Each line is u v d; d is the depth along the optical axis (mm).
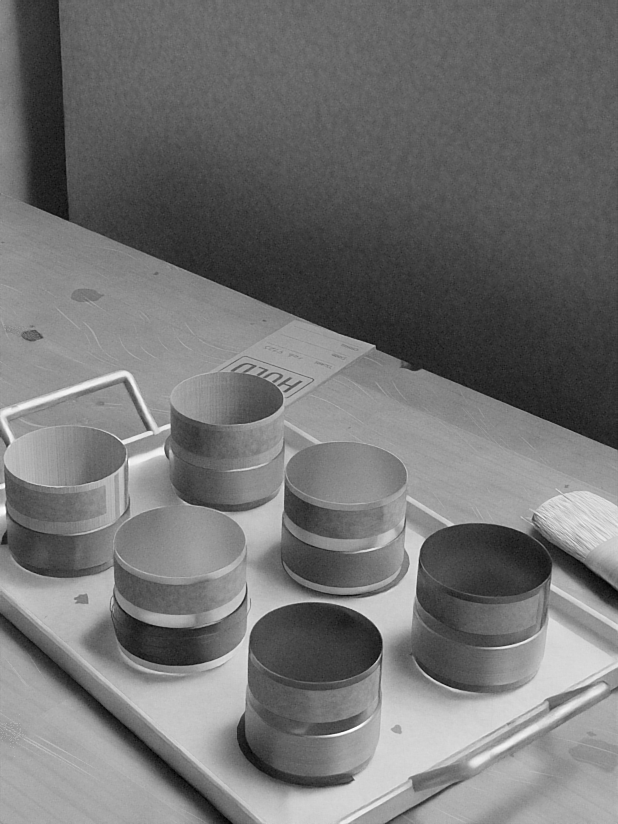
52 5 1166
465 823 567
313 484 708
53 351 877
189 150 1062
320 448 701
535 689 629
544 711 604
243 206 1046
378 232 974
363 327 1010
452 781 547
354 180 972
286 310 1052
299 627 601
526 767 594
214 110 1033
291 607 595
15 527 680
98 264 981
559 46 842
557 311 903
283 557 691
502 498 758
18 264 977
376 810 555
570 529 707
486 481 771
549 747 604
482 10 867
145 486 752
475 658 616
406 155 938
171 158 1077
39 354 873
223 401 763
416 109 921
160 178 1092
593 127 845
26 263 978
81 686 627
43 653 644
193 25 1020
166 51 1045
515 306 922
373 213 971
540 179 880
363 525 663
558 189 874
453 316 956
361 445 701
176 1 1023
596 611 681
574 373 910
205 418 765
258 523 727
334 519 661
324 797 572
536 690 629
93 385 768
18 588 677
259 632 589
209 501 730
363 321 1008
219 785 560
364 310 1004
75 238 1015
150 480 757
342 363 870
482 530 649
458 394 848
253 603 673
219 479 724
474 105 892
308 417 821
